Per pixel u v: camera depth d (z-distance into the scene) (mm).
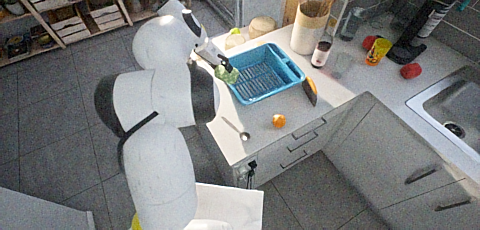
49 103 2269
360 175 1490
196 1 3208
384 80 1141
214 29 2840
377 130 1194
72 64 2573
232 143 975
